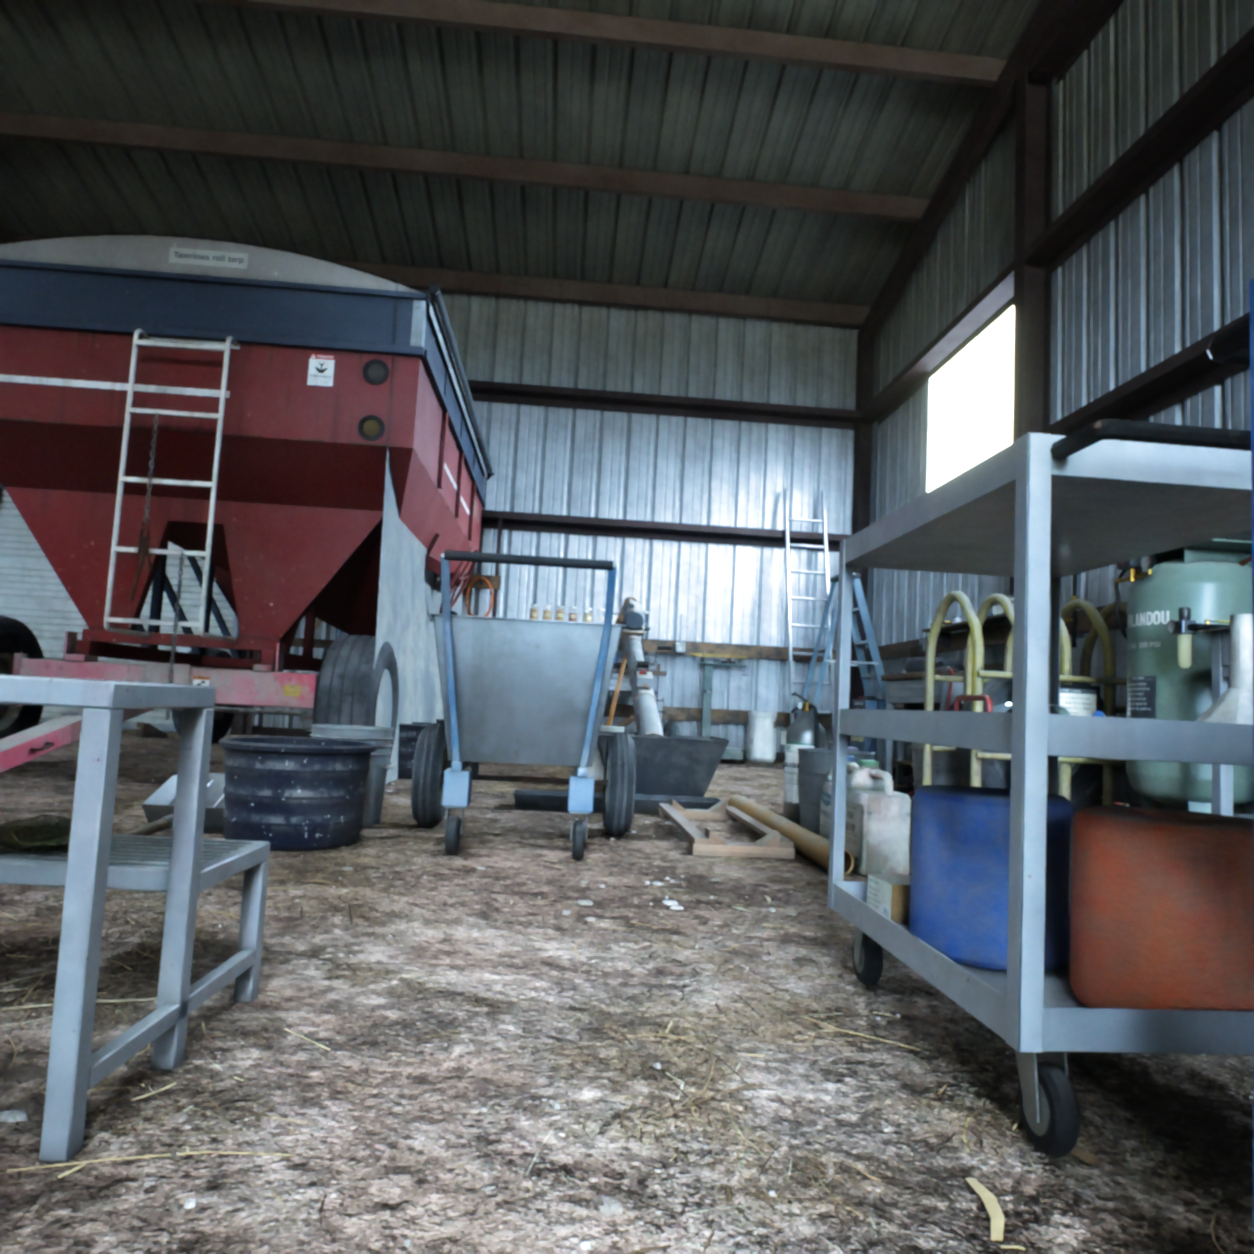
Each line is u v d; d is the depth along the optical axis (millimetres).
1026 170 6535
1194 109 4745
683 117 7757
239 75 7491
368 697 4513
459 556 2673
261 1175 928
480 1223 865
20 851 1266
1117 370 5600
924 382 8667
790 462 10083
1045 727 1072
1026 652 1078
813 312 10107
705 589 9868
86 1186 888
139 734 8088
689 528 9691
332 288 4717
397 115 7838
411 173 8148
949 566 1789
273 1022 1358
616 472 9879
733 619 9854
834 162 8177
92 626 4882
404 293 4746
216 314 4678
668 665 9765
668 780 4987
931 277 8651
